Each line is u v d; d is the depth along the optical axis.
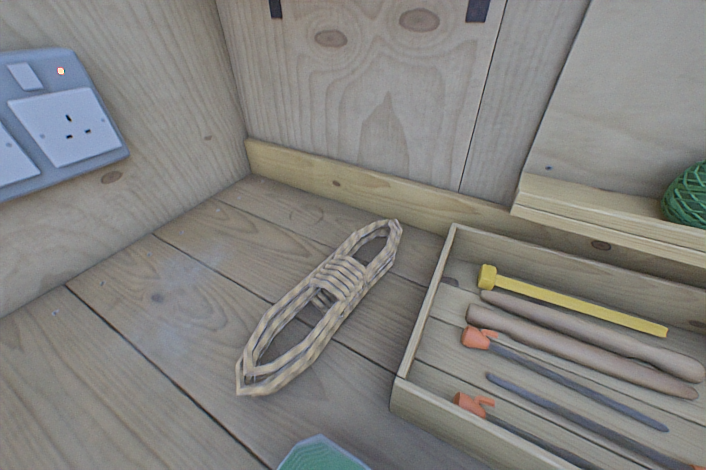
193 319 0.412
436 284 0.358
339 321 0.385
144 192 0.537
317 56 0.494
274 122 0.634
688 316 0.363
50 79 0.364
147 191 0.541
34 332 0.402
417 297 0.434
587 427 0.288
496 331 0.377
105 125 0.417
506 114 0.393
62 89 0.376
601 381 0.328
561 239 0.424
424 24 0.386
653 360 0.333
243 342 0.383
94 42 0.417
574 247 0.420
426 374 0.337
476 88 0.395
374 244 0.526
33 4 0.362
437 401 0.255
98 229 0.492
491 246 0.436
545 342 0.345
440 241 0.529
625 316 0.372
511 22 0.339
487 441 0.248
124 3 0.432
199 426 0.309
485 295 0.403
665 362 0.326
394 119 0.483
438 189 0.499
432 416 0.271
